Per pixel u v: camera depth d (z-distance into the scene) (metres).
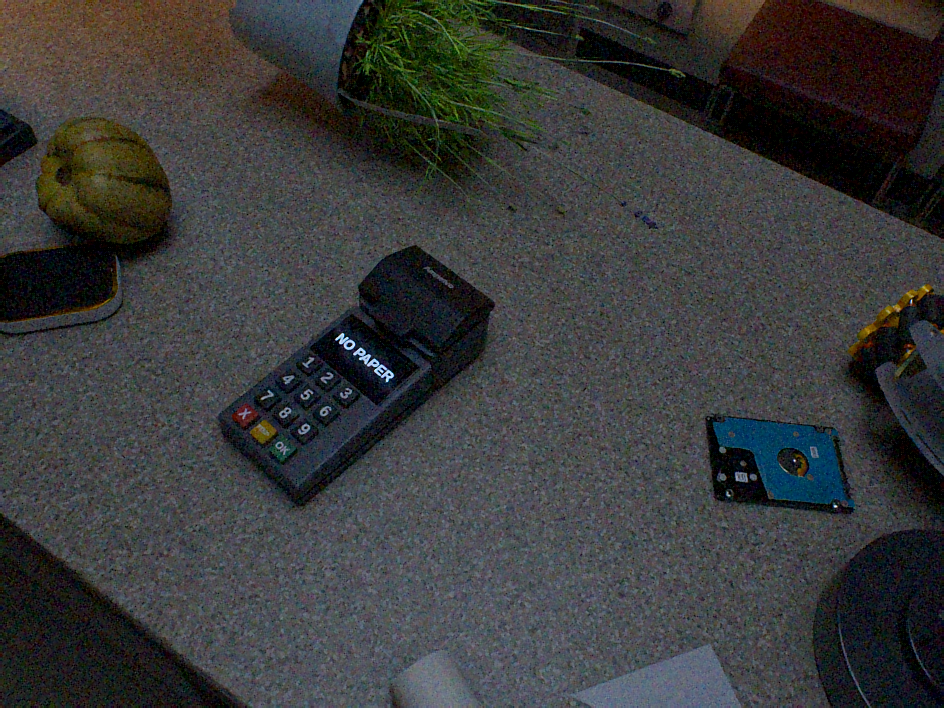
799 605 0.512
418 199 0.705
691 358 0.627
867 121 1.681
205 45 0.810
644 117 0.813
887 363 0.569
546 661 0.475
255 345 0.593
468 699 0.425
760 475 0.563
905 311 0.578
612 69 2.518
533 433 0.571
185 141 0.720
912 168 2.202
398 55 0.628
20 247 0.626
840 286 0.693
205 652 0.459
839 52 1.807
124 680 1.316
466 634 0.480
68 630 1.354
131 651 1.249
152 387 0.562
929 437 0.533
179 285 0.620
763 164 0.786
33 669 1.312
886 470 0.582
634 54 2.441
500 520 0.527
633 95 2.463
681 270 0.685
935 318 0.570
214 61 0.796
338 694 0.452
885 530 0.552
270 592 0.483
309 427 0.518
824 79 1.733
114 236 0.598
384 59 0.629
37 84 0.747
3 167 0.677
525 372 0.603
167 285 0.618
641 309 0.653
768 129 2.358
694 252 0.700
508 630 0.484
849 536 0.546
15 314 0.569
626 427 0.582
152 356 0.577
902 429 0.606
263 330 0.602
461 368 0.599
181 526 0.503
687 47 2.337
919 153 2.165
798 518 0.550
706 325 0.650
